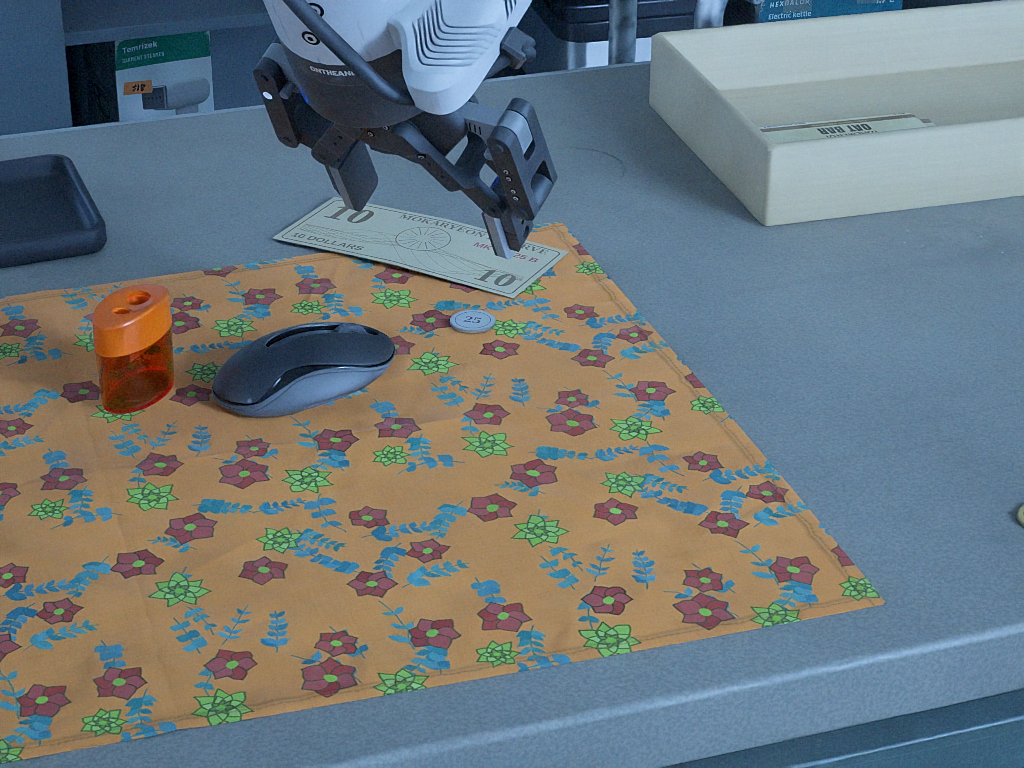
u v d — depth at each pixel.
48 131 1.367
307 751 0.822
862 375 1.087
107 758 0.818
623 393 1.067
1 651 0.875
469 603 0.908
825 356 1.104
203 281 1.175
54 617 0.896
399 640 0.885
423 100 0.873
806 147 1.223
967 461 1.013
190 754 0.820
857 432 1.037
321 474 0.998
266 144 1.346
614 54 1.980
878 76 1.434
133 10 2.864
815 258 1.206
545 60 3.273
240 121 1.379
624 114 1.393
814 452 1.020
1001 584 0.923
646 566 0.933
